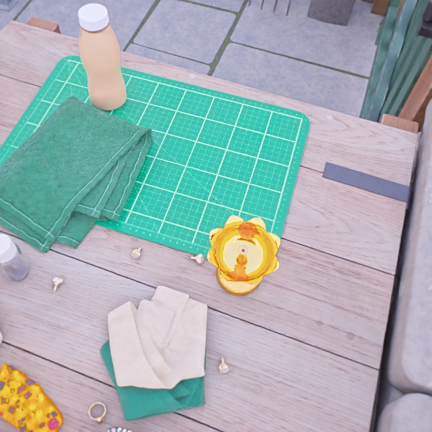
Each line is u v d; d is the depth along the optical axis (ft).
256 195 2.457
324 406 1.947
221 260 2.039
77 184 2.348
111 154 2.438
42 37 3.057
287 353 2.055
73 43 3.033
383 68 4.683
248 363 2.030
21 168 2.386
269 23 7.235
